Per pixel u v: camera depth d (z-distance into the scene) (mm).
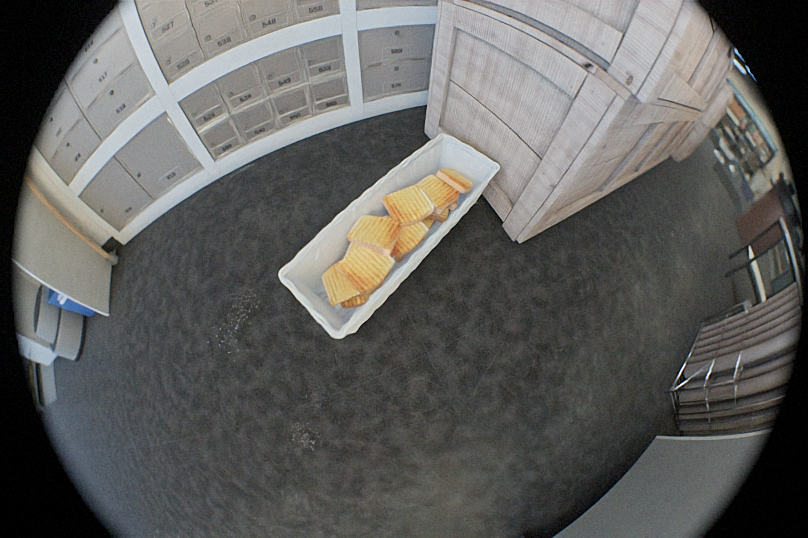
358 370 610
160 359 561
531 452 532
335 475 501
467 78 584
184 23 255
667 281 740
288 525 419
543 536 409
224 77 512
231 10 320
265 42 482
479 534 433
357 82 786
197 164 724
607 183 713
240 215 767
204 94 517
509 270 725
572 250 762
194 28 294
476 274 716
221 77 505
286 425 543
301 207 780
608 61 232
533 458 524
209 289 665
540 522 434
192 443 476
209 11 277
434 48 588
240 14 349
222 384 564
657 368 605
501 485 497
